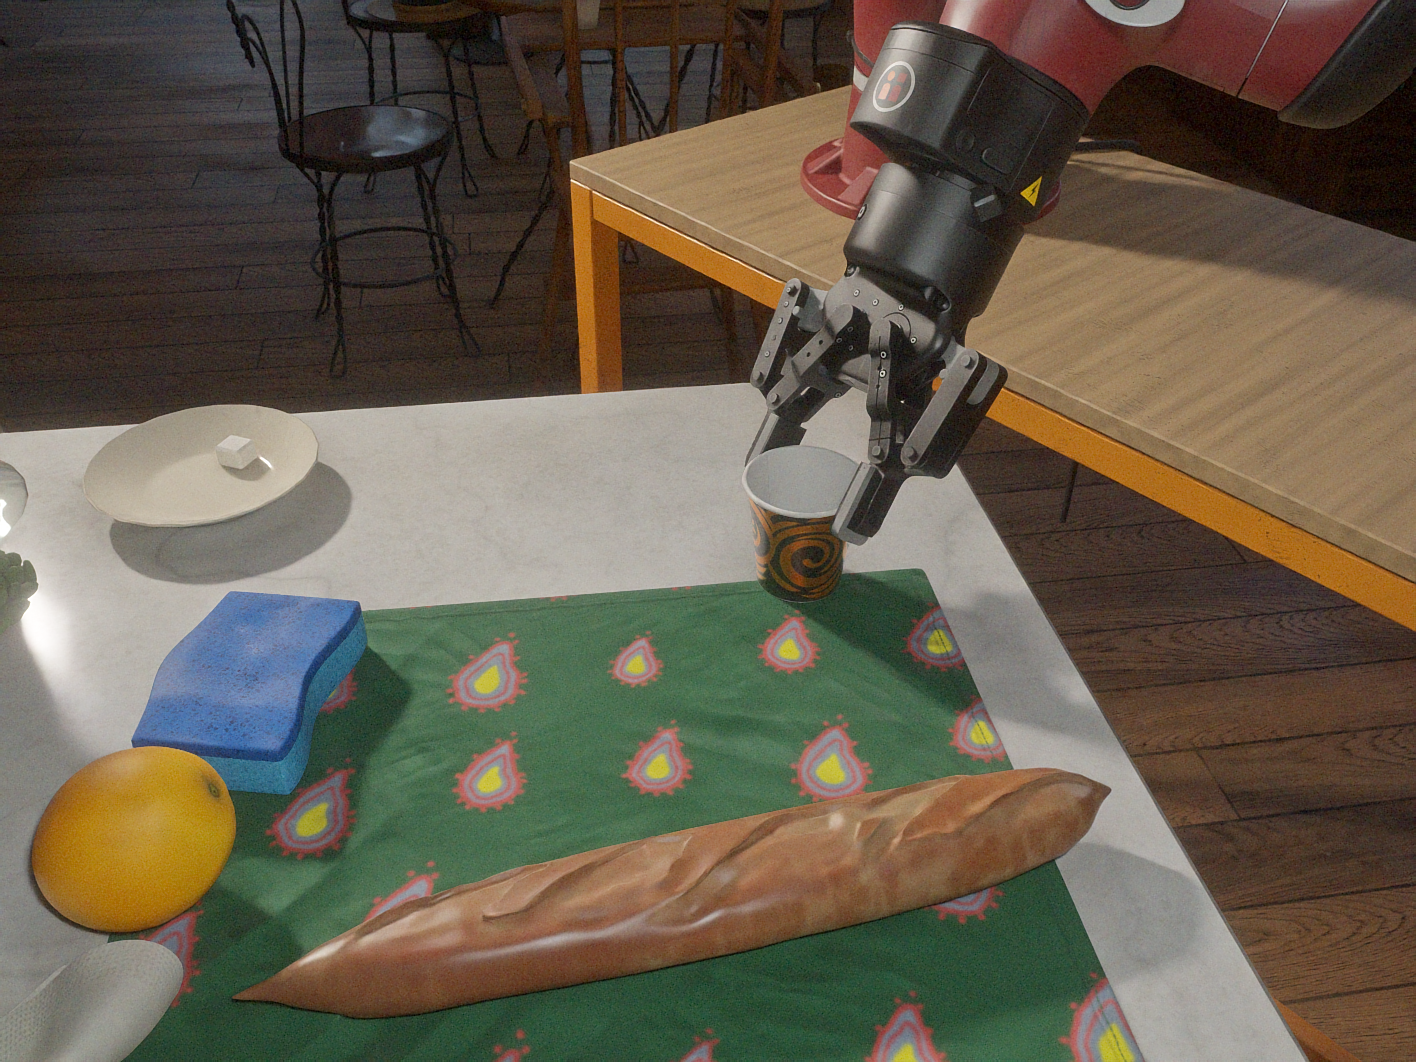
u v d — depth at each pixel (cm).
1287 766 181.8
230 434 74.3
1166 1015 45.7
